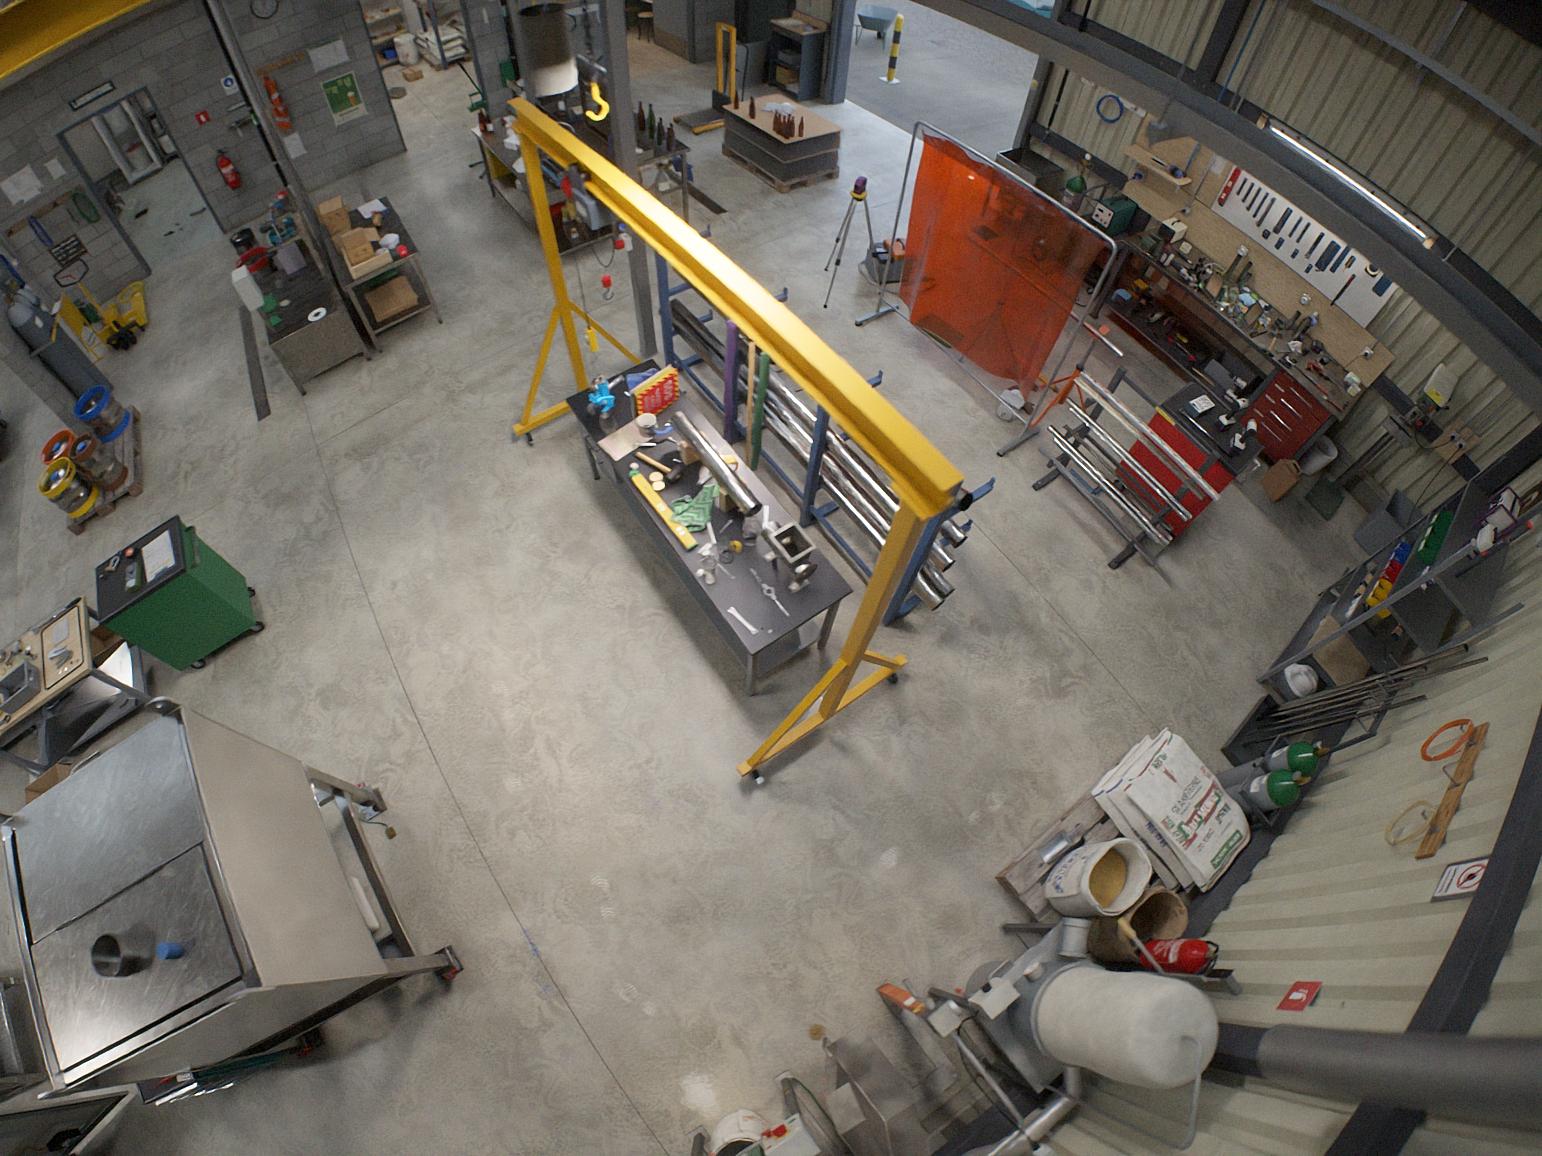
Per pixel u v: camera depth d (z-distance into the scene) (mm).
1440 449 3851
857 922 3234
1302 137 3592
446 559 4260
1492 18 2089
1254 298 4696
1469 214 2952
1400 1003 1318
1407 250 1052
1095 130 5291
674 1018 2969
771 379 3894
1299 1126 1208
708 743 3713
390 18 8751
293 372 4824
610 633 4033
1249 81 3734
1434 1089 682
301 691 3755
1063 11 4642
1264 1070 1132
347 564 4222
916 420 4942
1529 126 2176
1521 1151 606
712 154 6995
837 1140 2658
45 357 4214
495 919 3177
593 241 5745
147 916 1609
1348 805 2528
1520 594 2395
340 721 3676
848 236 6159
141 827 1750
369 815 3394
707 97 7897
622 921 3211
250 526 4363
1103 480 4302
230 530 4342
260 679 3777
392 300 5168
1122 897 2822
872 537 3829
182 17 4401
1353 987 1529
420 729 3683
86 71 4111
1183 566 4362
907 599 4190
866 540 4400
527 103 2793
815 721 3593
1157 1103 1838
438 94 8278
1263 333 4446
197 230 6633
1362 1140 927
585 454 4710
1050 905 3149
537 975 3044
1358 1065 875
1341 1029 1006
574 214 5779
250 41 5062
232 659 3833
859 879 3348
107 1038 1380
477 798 3502
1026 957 2543
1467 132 2673
